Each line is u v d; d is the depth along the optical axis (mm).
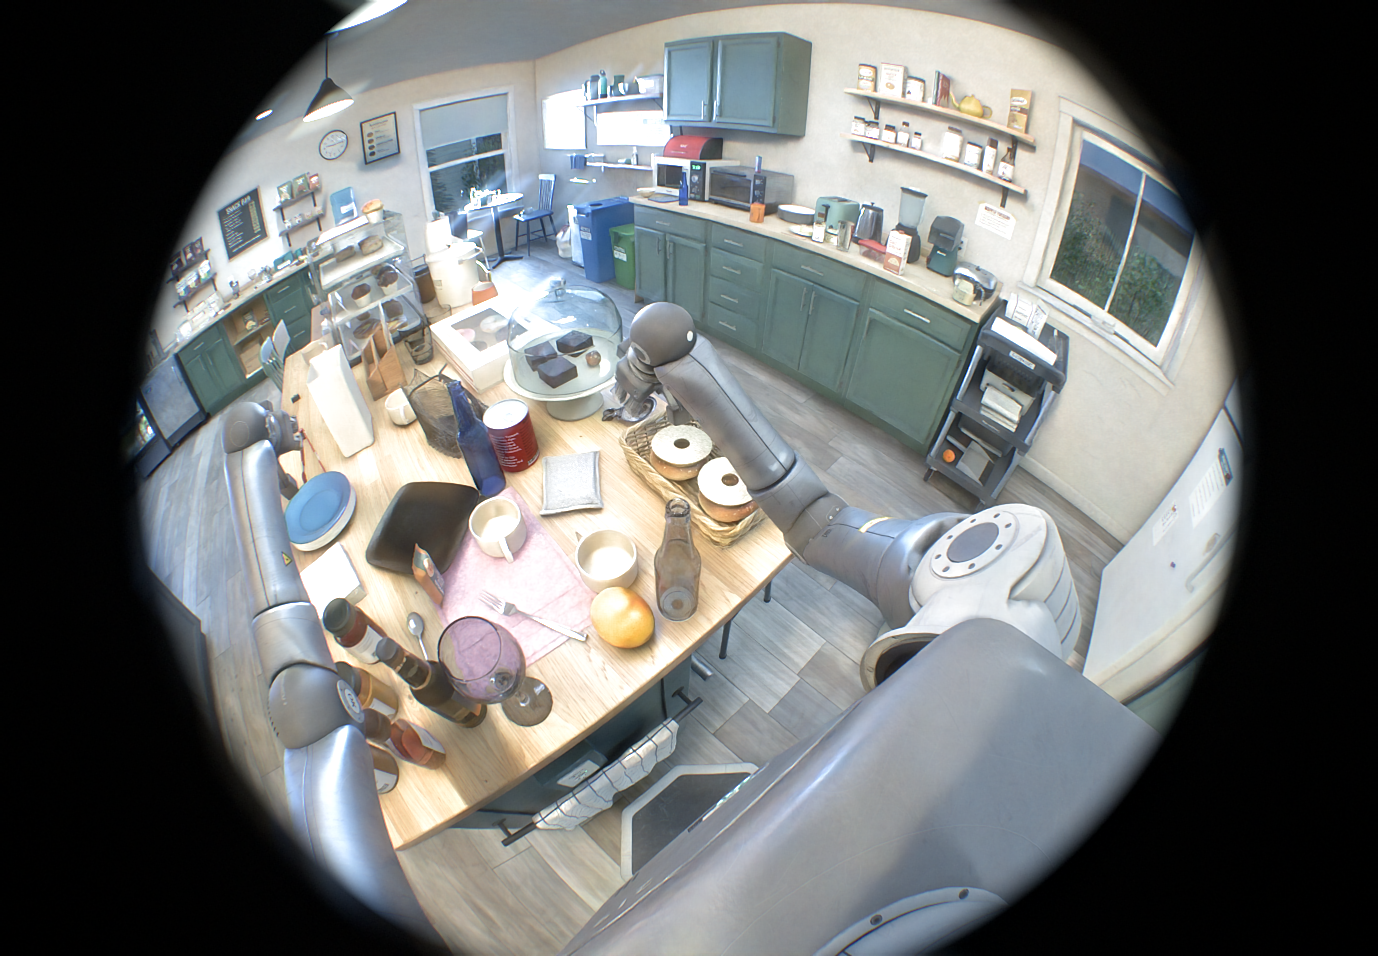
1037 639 150
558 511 725
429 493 740
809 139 2166
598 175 3728
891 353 1996
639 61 2584
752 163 2558
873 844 77
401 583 609
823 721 1255
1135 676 820
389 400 884
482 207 3674
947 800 83
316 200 2656
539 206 4472
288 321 2737
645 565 671
